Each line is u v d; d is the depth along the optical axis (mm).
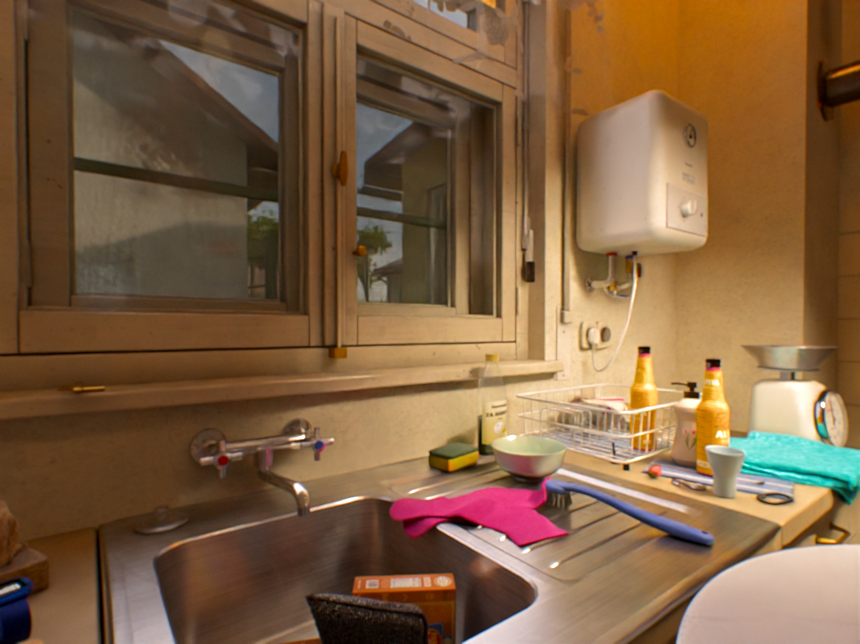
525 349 1315
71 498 662
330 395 898
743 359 1539
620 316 1496
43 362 688
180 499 745
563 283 1320
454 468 920
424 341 1105
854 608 419
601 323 1406
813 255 1464
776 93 1460
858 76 1406
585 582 518
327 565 738
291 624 699
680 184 1174
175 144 806
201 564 632
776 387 1063
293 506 737
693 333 1665
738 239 1548
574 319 1352
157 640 422
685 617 411
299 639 676
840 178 1627
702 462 894
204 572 633
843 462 882
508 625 443
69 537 638
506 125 1261
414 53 1079
